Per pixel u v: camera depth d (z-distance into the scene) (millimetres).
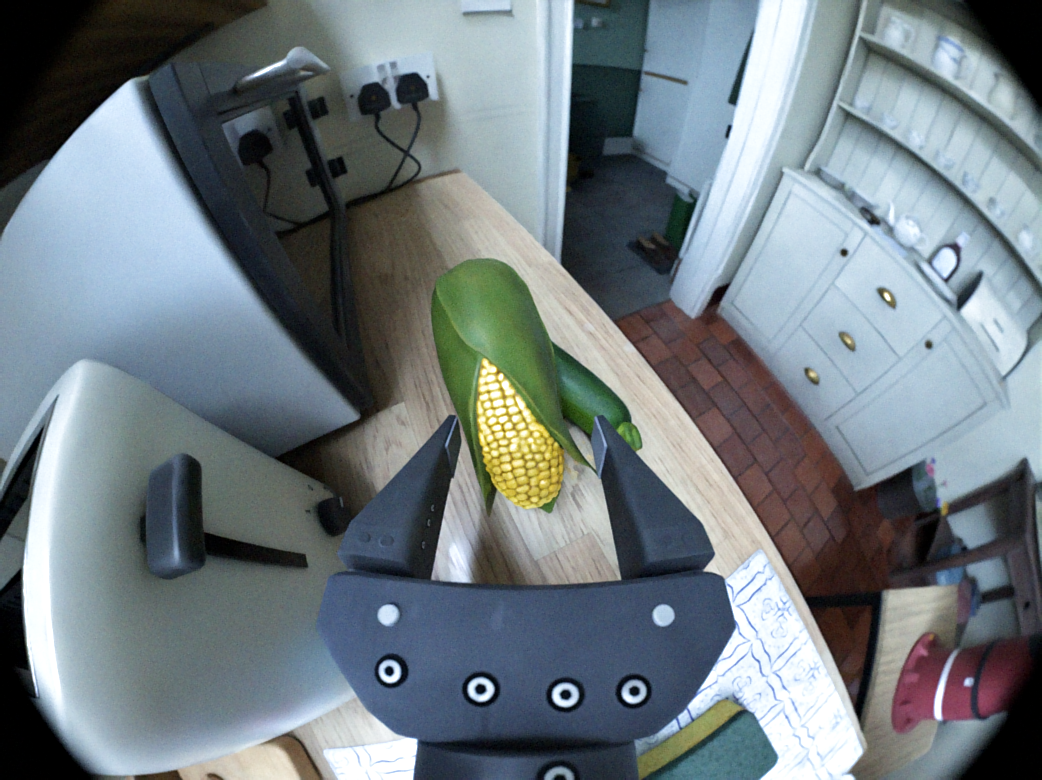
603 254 1811
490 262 162
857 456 938
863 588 730
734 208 994
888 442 770
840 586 767
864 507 930
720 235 1126
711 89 1510
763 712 108
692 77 1566
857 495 963
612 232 1954
